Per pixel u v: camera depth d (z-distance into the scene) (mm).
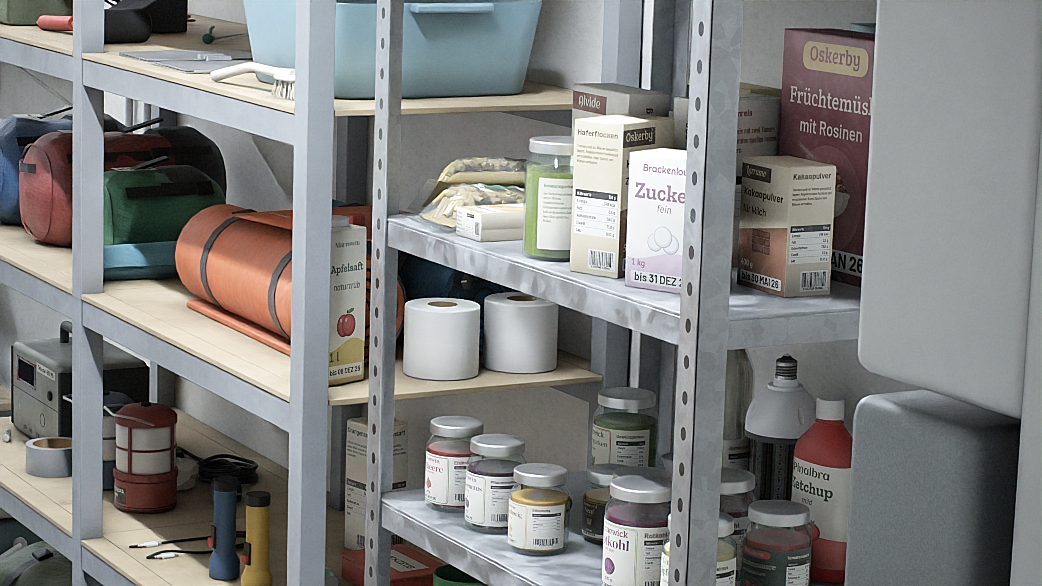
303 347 3303
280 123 3327
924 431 458
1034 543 433
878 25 462
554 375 3534
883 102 462
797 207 2700
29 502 4307
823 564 2926
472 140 3923
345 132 4212
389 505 3216
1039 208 427
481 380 3486
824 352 3163
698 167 2553
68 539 4149
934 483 455
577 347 3685
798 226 2704
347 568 3911
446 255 3041
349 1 3704
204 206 4285
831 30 2875
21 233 4592
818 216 2715
